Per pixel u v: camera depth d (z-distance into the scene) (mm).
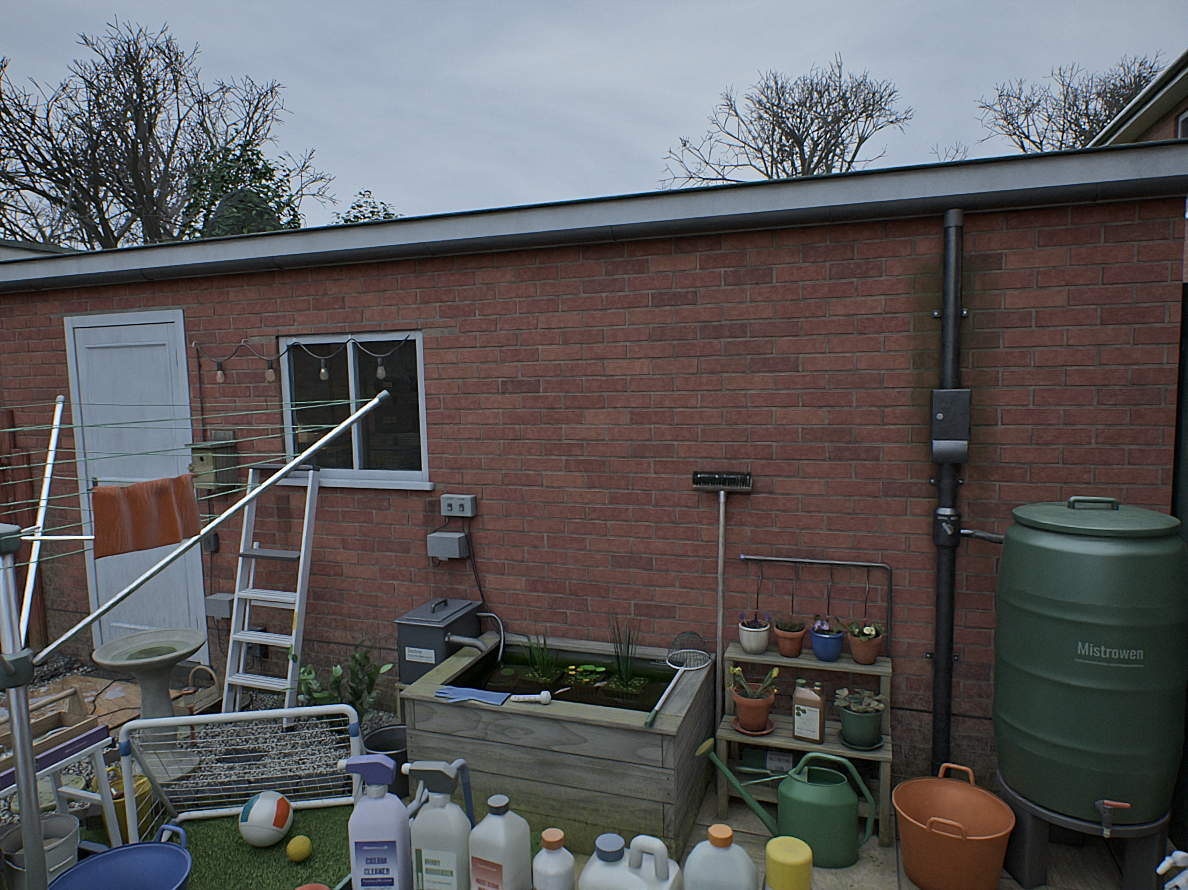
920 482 3124
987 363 2997
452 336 3770
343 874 2867
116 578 4747
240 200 10870
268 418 4202
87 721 2896
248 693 4407
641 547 3554
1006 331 2963
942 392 2933
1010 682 2665
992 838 2543
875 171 3017
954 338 2938
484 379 3740
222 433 4296
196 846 3048
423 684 3204
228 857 2977
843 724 2993
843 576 3263
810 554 3301
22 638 2082
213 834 3126
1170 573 2399
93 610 4816
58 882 2395
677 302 3381
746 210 3222
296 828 3163
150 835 3134
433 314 3793
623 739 2829
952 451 2949
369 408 2323
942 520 3005
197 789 3354
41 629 4956
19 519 4895
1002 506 3031
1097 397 2885
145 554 4642
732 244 3276
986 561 3071
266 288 4116
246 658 4434
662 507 3504
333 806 3327
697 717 3146
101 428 4658
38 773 2660
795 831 2852
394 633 4067
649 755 2801
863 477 3196
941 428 2947
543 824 2980
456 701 3015
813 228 3161
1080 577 2445
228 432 4281
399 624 3560
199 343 4310
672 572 3520
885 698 3057
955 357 2946
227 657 4386
